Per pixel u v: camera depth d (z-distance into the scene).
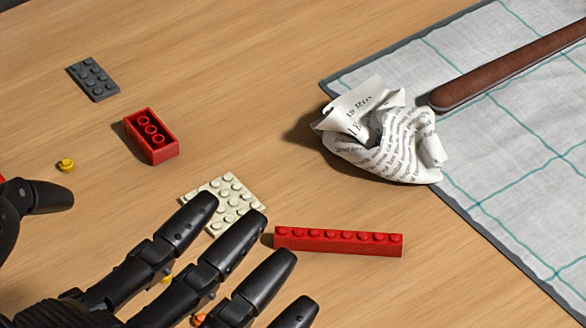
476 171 0.784
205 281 0.584
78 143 0.792
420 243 0.749
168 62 0.838
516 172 0.784
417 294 0.726
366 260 0.740
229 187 0.768
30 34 0.851
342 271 0.735
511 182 0.779
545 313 0.720
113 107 0.811
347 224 0.757
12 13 0.864
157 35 0.853
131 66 0.835
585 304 0.723
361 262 0.739
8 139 0.792
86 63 0.829
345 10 0.873
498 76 0.818
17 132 0.796
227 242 0.594
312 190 0.772
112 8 0.869
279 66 0.838
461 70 0.838
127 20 0.862
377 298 0.724
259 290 0.584
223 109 0.812
